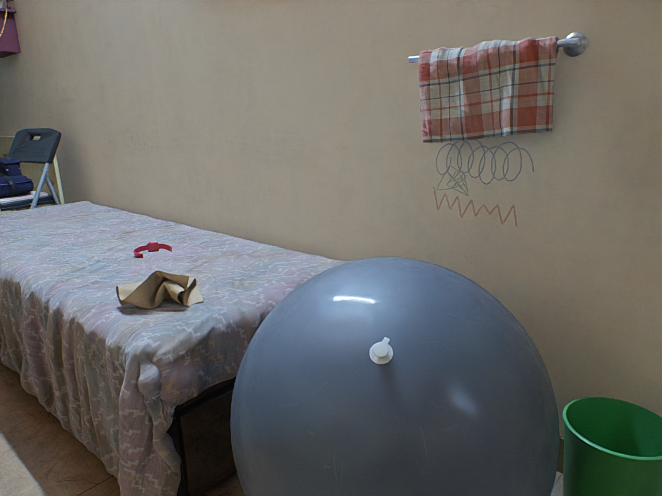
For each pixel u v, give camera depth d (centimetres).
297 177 152.2
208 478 107.0
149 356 91.7
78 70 239.2
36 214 222.6
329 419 64.9
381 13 120.1
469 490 62.5
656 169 88.9
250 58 155.0
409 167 124.1
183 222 203.5
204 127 179.4
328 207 146.0
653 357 95.8
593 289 100.6
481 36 105.0
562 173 99.9
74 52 238.0
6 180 234.5
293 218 157.4
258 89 155.6
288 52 143.5
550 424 72.2
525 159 104.2
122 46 206.3
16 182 237.8
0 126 339.9
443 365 66.0
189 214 199.0
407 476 61.7
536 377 73.1
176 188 201.5
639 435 97.5
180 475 97.2
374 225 135.7
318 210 149.1
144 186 219.4
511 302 113.3
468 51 101.0
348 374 66.3
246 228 175.3
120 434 93.7
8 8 274.0
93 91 233.2
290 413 67.9
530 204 105.6
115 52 211.3
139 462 93.6
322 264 136.2
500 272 113.5
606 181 94.8
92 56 226.3
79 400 115.9
